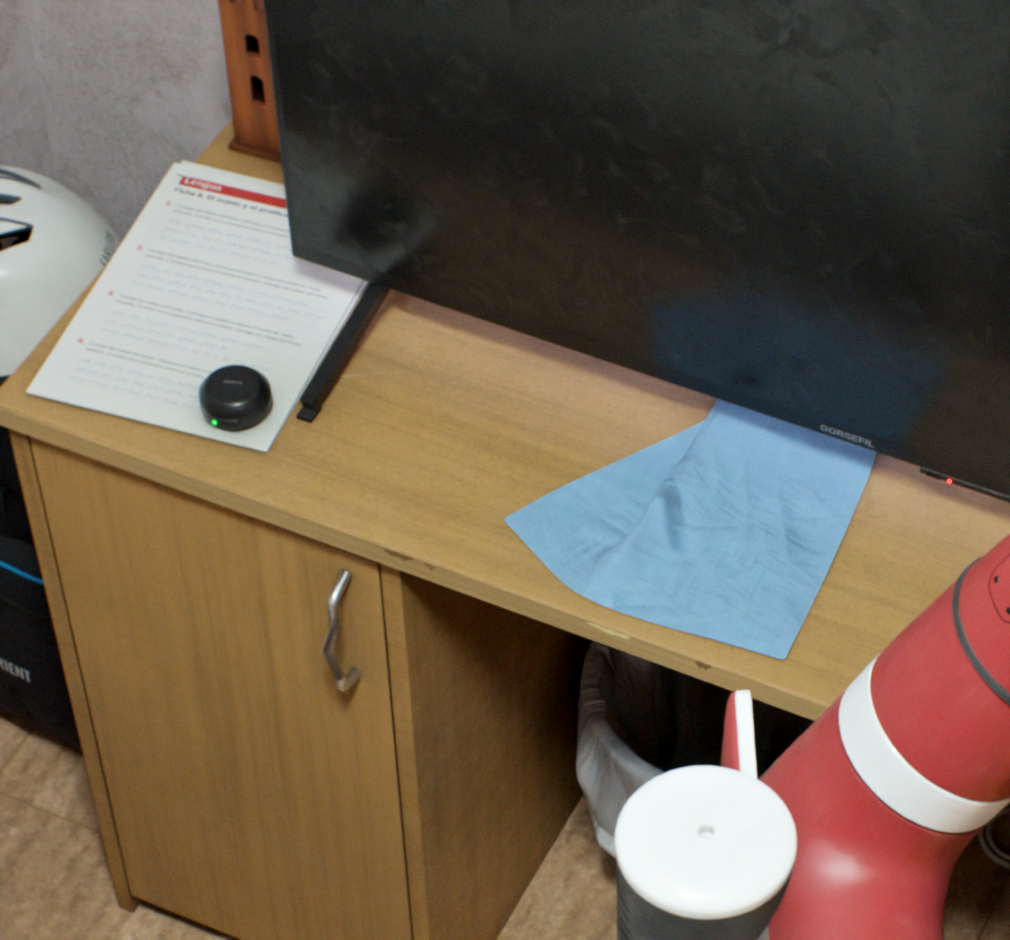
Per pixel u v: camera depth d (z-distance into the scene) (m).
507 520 2.231
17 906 2.887
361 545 2.228
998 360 2.073
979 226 1.987
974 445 2.147
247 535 2.308
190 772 2.626
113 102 2.834
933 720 1.482
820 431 2.210
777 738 2.907
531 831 2.852
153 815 2.716
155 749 2.623
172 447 2.278
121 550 2.405
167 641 2.478
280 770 2.554
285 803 2.593
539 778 2.814
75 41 2.793
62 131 2.901
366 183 2.227
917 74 1.913
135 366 2.330
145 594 2.439
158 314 2.369
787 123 1.994
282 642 2.401
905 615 2.177
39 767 2.999
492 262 2.231
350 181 2.233
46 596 2.752
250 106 2.465
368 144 2.194
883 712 1.506
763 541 2.220
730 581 2.194
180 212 2.448
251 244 2.424
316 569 2.301
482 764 2.626
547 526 2.228
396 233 2.254
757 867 1.272
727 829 1.285
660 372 2.240
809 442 2.287
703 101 2.013
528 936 2.872
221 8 2.391
